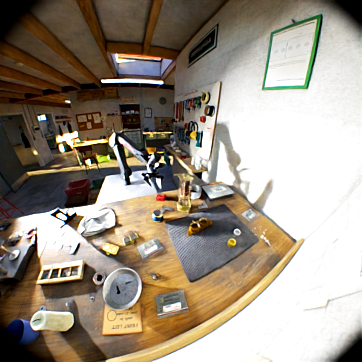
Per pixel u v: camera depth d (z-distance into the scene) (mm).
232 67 593
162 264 367
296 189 436
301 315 70
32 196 1596
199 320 218
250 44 420
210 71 794
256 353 58
